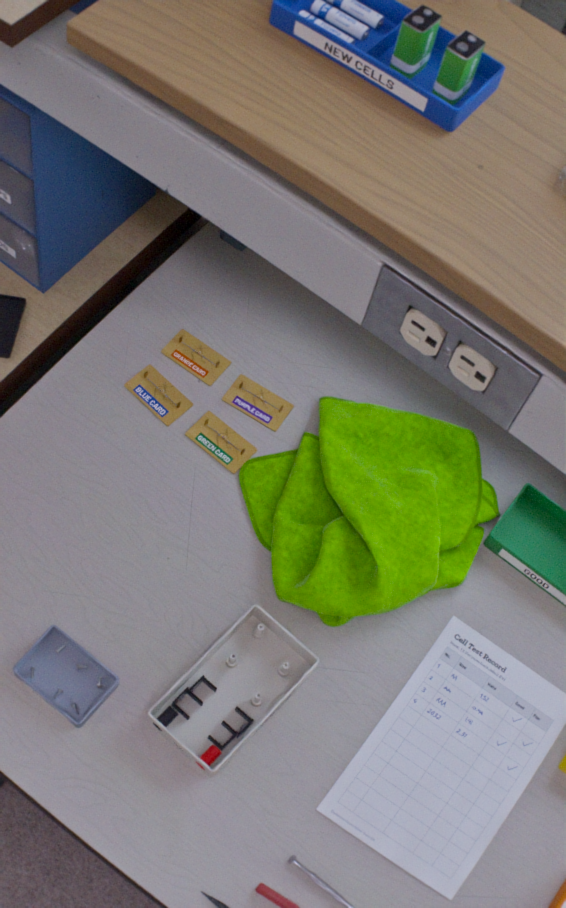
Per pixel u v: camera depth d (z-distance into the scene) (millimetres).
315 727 961
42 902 1687
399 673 991
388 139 704
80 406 1067
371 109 714
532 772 963
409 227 673
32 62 790
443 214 681
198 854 900
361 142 699
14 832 1732
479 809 943
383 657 996
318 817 926
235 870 898
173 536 1022
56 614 976
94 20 724
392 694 982
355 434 1072
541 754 971
